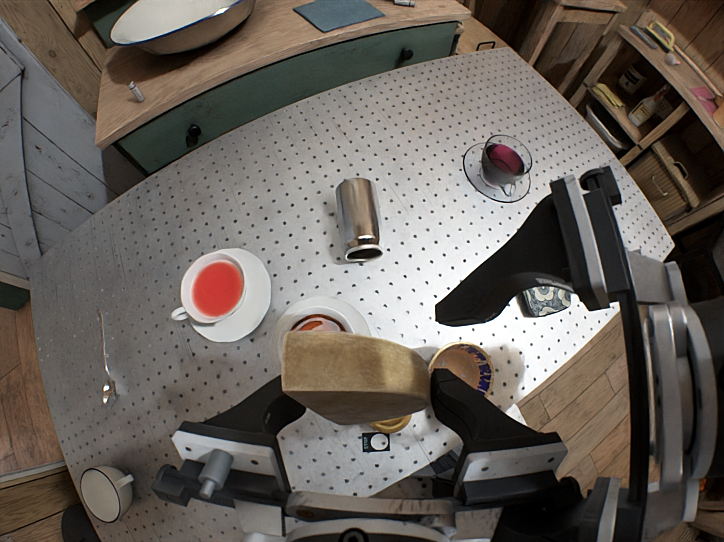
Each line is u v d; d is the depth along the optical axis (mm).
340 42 520
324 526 66
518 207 491
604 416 1036
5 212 552
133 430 364
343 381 115
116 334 405
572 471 970
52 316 404
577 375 1088
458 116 547
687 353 57
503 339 427
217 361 404
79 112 516
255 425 113
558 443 92
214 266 393
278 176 492
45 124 467
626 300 79
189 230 460
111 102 439
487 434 111
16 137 417
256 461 91
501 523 82
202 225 463
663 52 671
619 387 1071
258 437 97
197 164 498
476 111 555
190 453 92
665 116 874
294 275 444
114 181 785
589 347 1123
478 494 87
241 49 473
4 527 305
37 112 426
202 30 394
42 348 385
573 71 1040
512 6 1008
